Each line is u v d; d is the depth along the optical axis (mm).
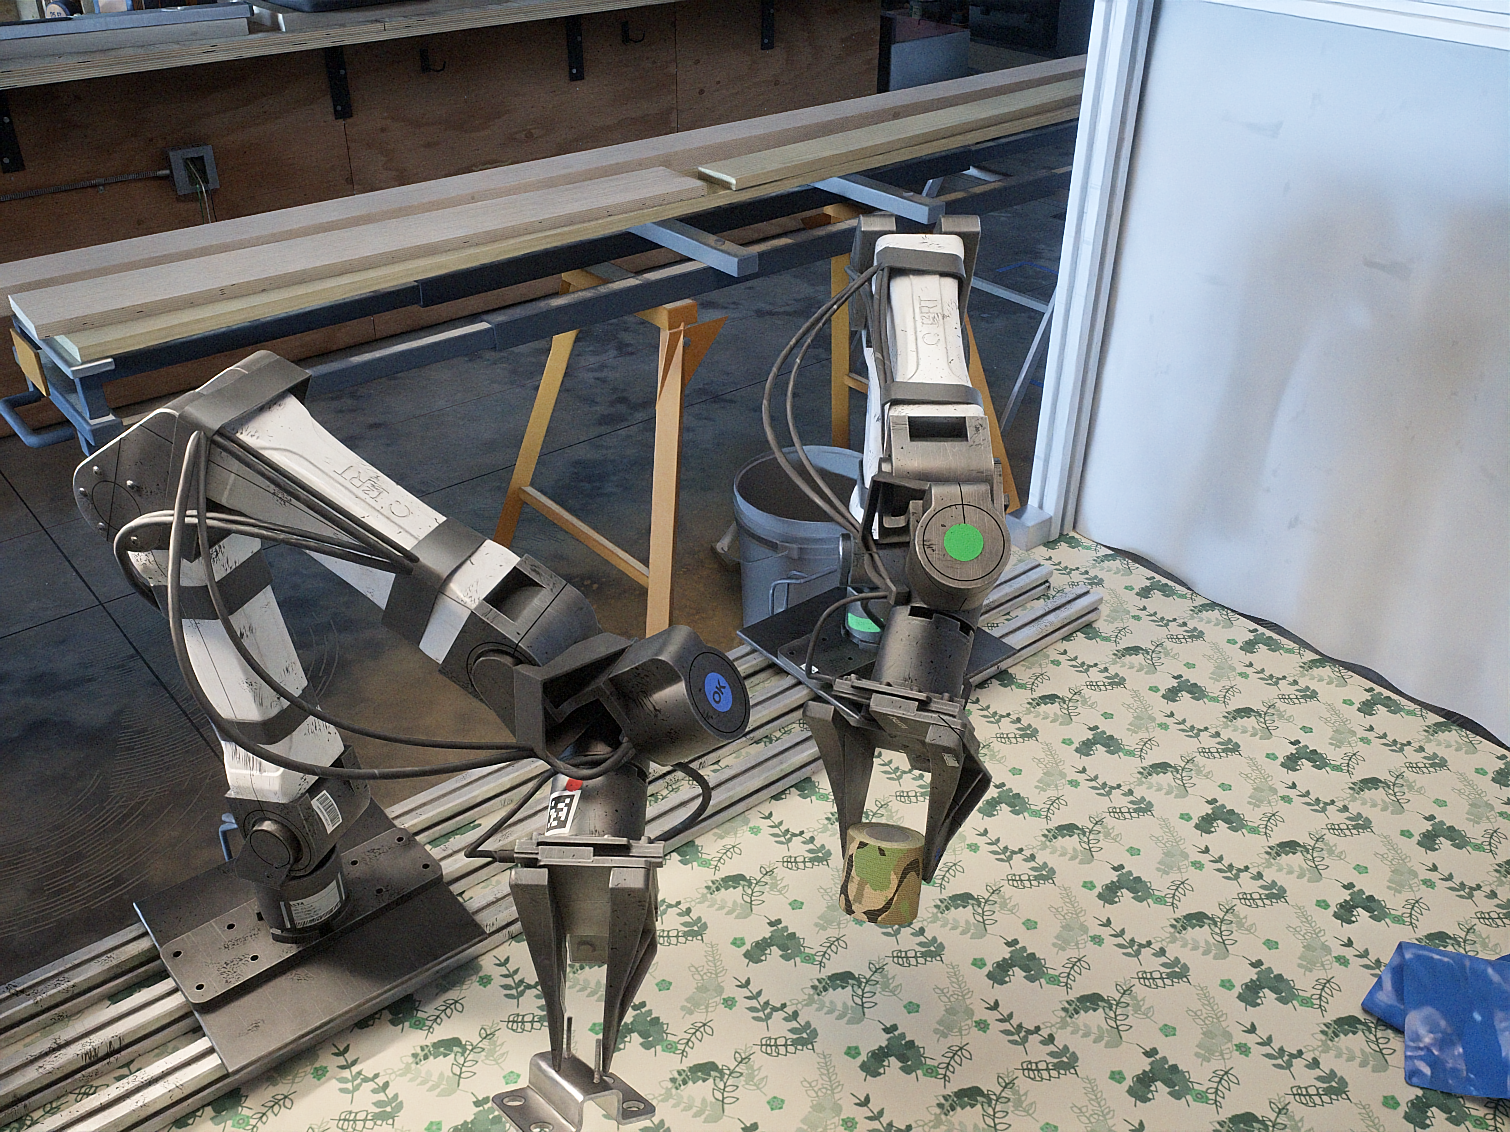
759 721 1245
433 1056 956
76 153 3283
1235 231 1311
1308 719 1290
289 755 895
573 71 4051
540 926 729
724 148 2251
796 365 960
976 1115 918
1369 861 1128
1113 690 1327
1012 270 4591
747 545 2508
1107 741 1259
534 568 802
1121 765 1230
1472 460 1200
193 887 1044
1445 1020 955
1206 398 1400
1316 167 1217
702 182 2038
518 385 3762
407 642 2703
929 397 910
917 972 1024
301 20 3179
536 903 721
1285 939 1054
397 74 3717
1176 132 1315
